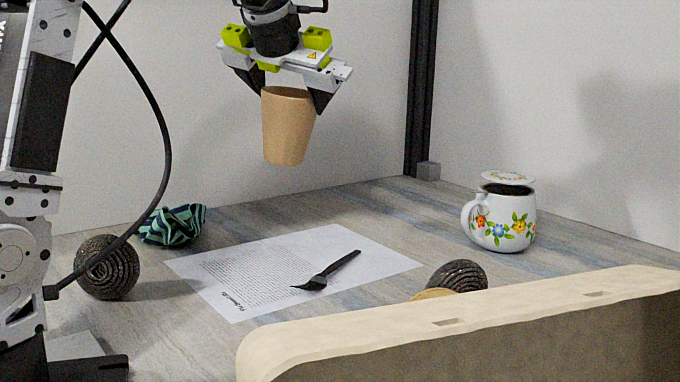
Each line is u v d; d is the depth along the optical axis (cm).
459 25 116.3
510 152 111.0
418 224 98.1
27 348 42.6
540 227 98.2
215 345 59.8
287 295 71.2
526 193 88.4
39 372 46.1
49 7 41.5
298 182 113.6
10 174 40.3
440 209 106.4
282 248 85.9
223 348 59.3
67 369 51.2
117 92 88.7
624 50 90.5
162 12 90.0
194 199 101.0
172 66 93.0
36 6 40.6
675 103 85.5
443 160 125.4
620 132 93.0
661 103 87.2
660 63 86.4
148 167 94.6
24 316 43.6
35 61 40.8
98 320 63.9
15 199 40.9
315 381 24.0
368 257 83.5
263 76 80.9
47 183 42.9
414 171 127.3
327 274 75.6
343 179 120.4
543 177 105.9
